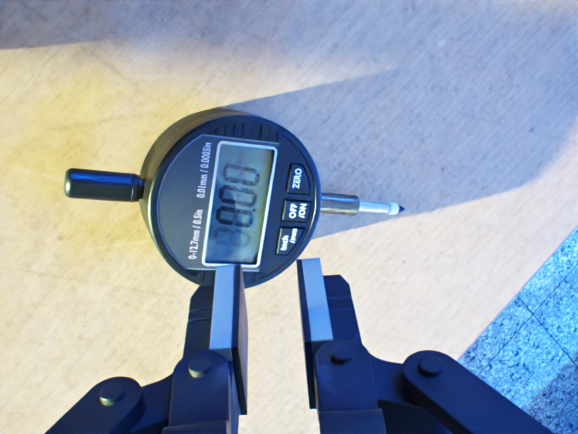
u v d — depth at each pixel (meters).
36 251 0.222
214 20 0.223
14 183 0.214
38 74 0.207
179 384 0.139
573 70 0.284
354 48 0.244
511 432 0.122
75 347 0.237
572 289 1.560
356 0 0.239
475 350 1.501
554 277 1.527
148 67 0.219
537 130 0.286
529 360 1.574
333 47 0.241
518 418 0.125
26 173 0.214
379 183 0.264
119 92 0.218
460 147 0.273
